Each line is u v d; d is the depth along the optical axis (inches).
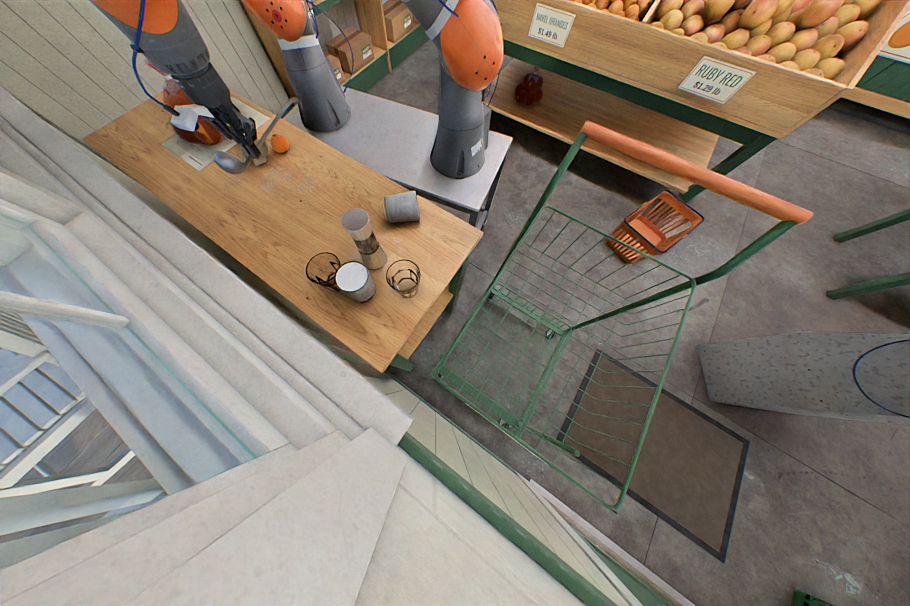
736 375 45.83
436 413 44.34
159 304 16.27
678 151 62.29
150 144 33.54
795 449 46.61
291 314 34.48
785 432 47.62
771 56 38.83
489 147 39.99
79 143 49.25
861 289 52.73
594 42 46.72
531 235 63.98
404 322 24.41
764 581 40.09
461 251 27.24
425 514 11.02
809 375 36.88
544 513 27.72
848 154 73.26
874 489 44.32
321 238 27.97
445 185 37.22
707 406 49.41
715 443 46.87
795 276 59.31
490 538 13.33
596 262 61.04
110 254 17.66
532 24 49.68
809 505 43.57
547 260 61.34
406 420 15.31
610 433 47.59
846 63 38.32
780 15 40.08
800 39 38.95
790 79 37.70
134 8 13.11
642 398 49.76
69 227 18.52
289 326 17.49
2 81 39.85
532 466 45.94
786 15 40.05
